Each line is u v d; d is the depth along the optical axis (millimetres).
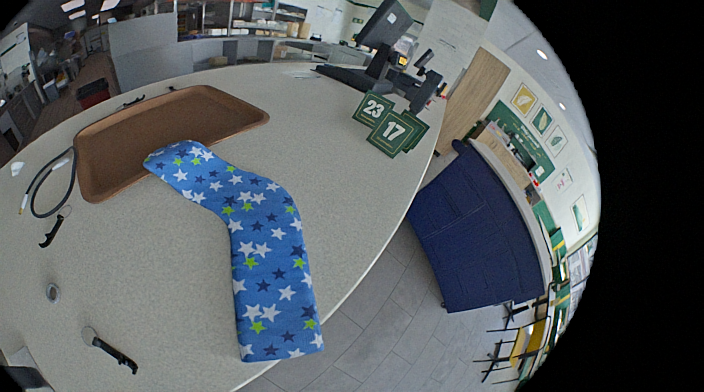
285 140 330
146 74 1199
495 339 617
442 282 965
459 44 916
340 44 3019
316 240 222
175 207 221
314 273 197
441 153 2172
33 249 134
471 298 693
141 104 336
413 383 568
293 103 433
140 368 102
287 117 382
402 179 320
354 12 2431
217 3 1661
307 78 598
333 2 2048
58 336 84
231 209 222
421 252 1237
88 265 154
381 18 345
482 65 913
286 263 192
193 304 160
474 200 759
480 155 676
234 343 142
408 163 359
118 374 87
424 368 638
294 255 198
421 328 854
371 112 398
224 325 152
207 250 197
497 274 549
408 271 1128
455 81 1322
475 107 1377
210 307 161
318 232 229
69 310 113
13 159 207
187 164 239
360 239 230
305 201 254
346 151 339
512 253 476
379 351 771
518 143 1585
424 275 1115
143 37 881
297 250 202
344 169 306
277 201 237
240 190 240
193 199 225
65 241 160
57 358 61
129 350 112
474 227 764
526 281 325
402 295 1014
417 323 881
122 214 202
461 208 857
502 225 565
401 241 1279
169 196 229
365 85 602
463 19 574
